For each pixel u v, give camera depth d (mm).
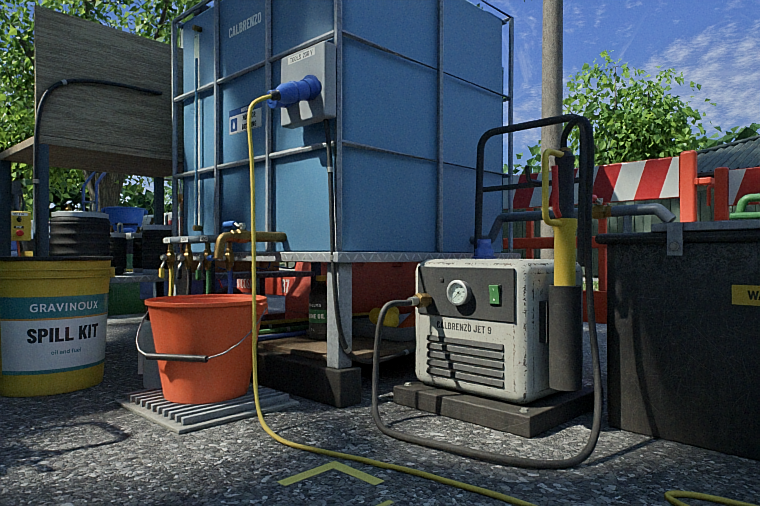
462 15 1931
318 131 1581
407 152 1720
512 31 2133
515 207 2453
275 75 1731
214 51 1950
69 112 2065
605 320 2172
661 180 2035
